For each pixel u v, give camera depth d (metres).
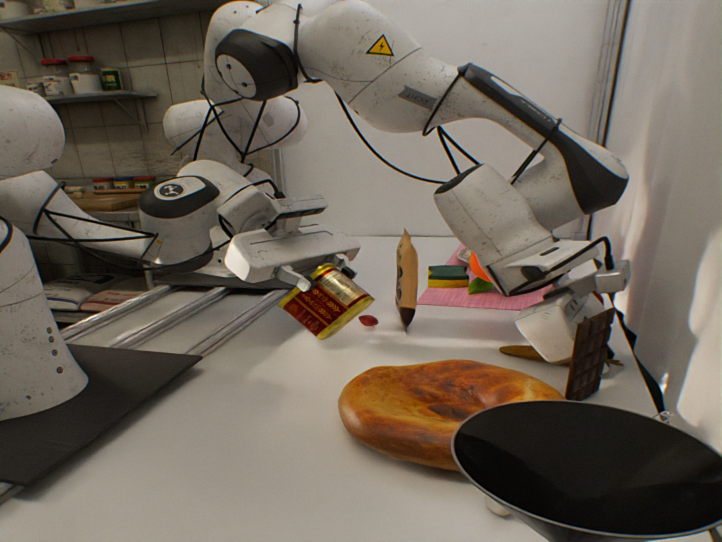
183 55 2.535
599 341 0.572
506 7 1.224
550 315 0.585
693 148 0.569
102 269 3.285
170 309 0.993
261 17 0.685
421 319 0.876
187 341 0.834
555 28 1.214
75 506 0.470
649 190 0.770
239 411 0.616
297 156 1.531
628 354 0.710
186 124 0.983
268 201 0.725
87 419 0.569
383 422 0.504
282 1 0.697
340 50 0.633
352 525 0.431
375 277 1.133
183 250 0.831
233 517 0.447
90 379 0.663
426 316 0.889
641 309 0.753
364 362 0.727
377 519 0.436
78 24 2.560
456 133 1.373
